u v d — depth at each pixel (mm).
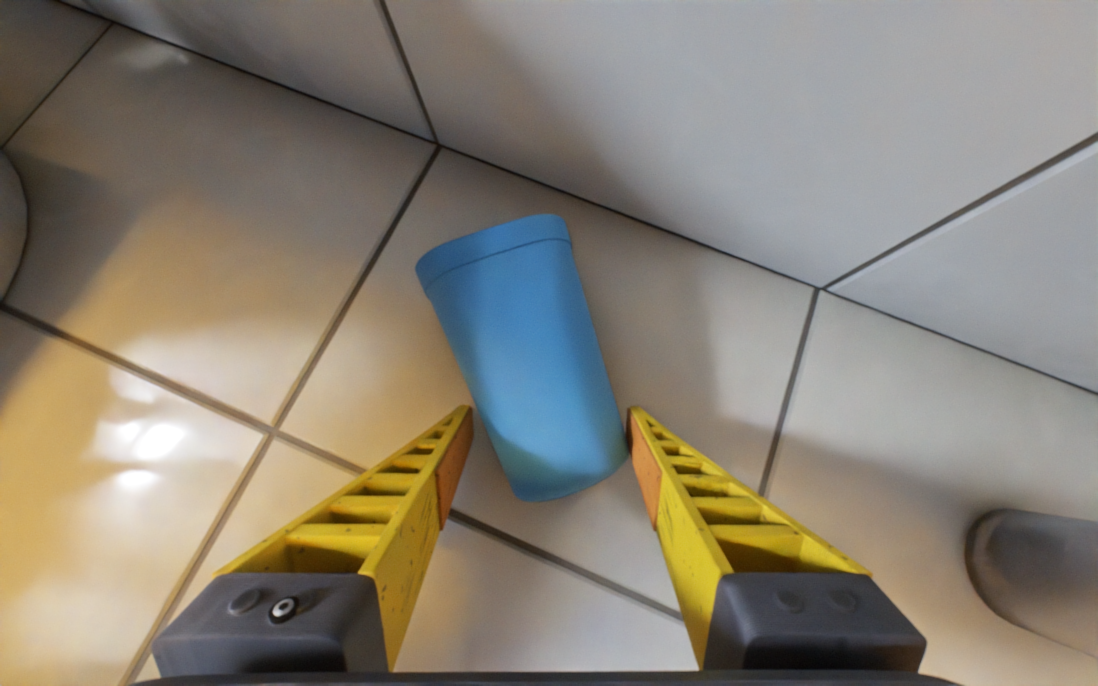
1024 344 182
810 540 84
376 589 74
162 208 212
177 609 168
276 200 214
